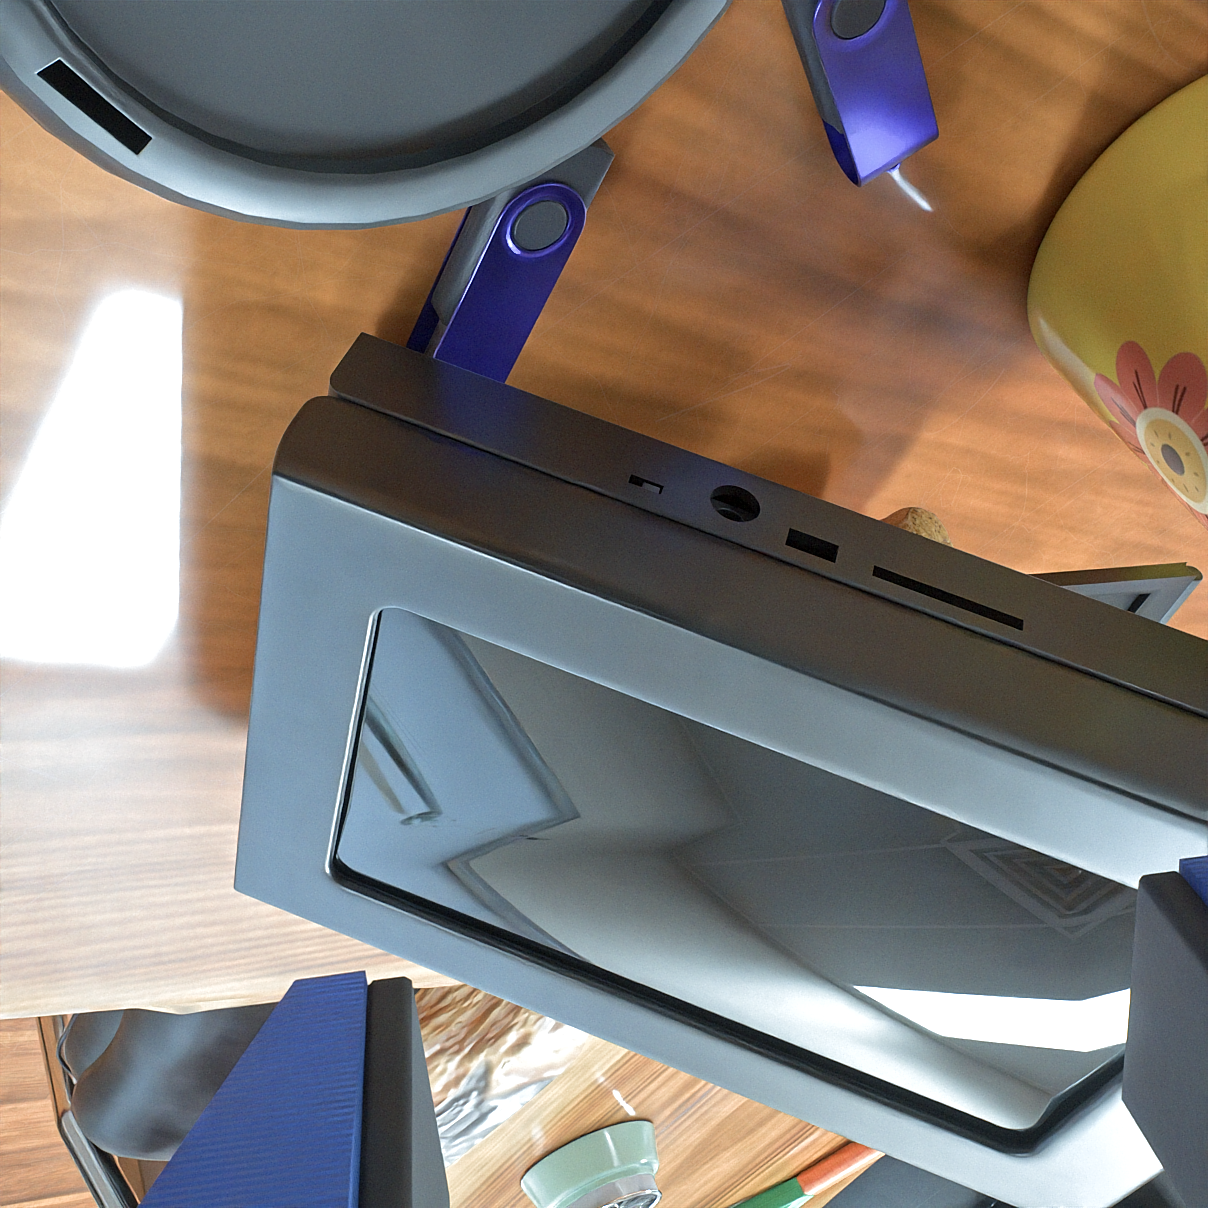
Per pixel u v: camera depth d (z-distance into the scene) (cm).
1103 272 28.0
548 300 26.0
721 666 21.5
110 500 25.6
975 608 22.8
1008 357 32.8
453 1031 56.7
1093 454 37.4
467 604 22.3
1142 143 27.6
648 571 21.8
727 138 24.8
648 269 26.4
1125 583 29.7
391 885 29.3
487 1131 59.4
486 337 24.6
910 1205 109.1
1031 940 23.9
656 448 23.8
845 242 27.9
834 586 22.4
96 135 8.5
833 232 27.5
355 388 23.4
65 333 22.6
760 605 21.7
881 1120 28.9
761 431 31.3
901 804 22.7
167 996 40.1
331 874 29.4
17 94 8.2
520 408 23.9
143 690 29.8
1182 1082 6.2
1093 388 29.5
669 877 26.0
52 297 22.0
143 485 25.6
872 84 23.7
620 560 21.8
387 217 9.8
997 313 31.4
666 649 21.6
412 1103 5.6
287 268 23.3
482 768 25.6
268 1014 104.4
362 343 24.2
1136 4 26.1
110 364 23.4
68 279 21.9
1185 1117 6.2
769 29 23.4
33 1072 205.7
